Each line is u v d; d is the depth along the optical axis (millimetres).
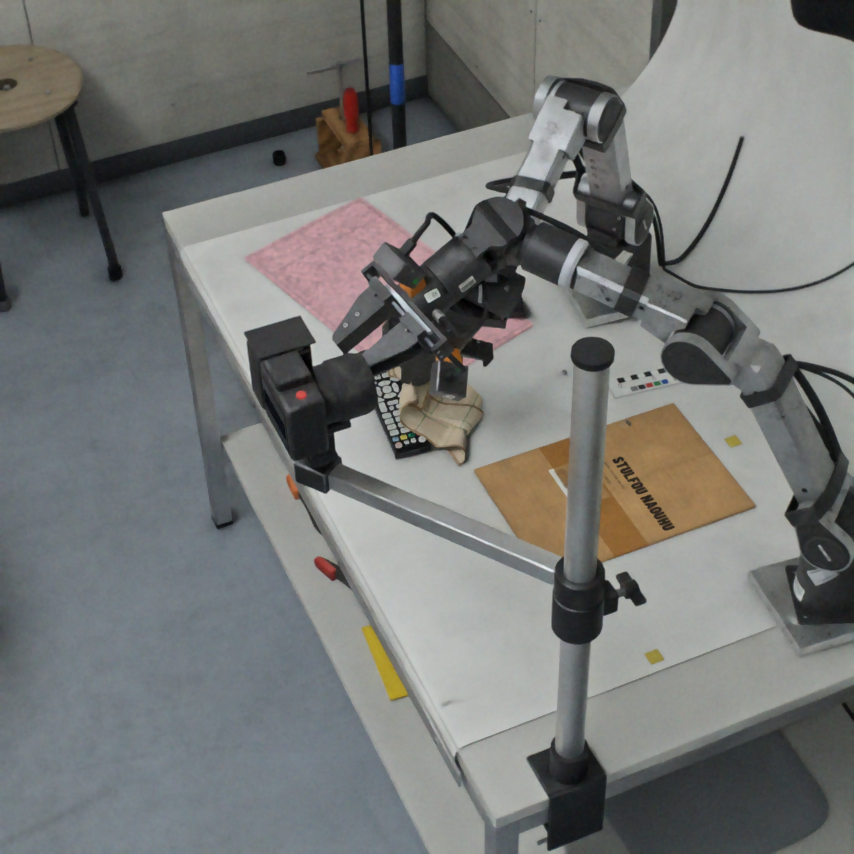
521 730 1928
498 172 2695
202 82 3823
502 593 2070
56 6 3557
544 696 1958
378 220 2603
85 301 3576
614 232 2365
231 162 3927
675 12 2677
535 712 1942
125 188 3861
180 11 3685
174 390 3373
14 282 3625
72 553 3067
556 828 1899
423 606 2058
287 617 2952
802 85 2418
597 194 2324
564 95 2104
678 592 2067
